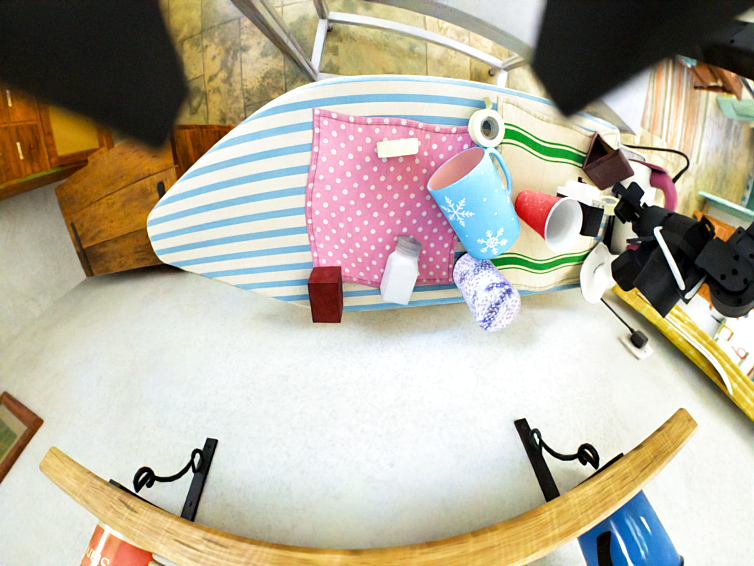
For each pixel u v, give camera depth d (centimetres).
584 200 29.8
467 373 39.8
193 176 30.5
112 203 55.7
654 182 28.3
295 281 41.4
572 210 28.5
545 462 23.5
